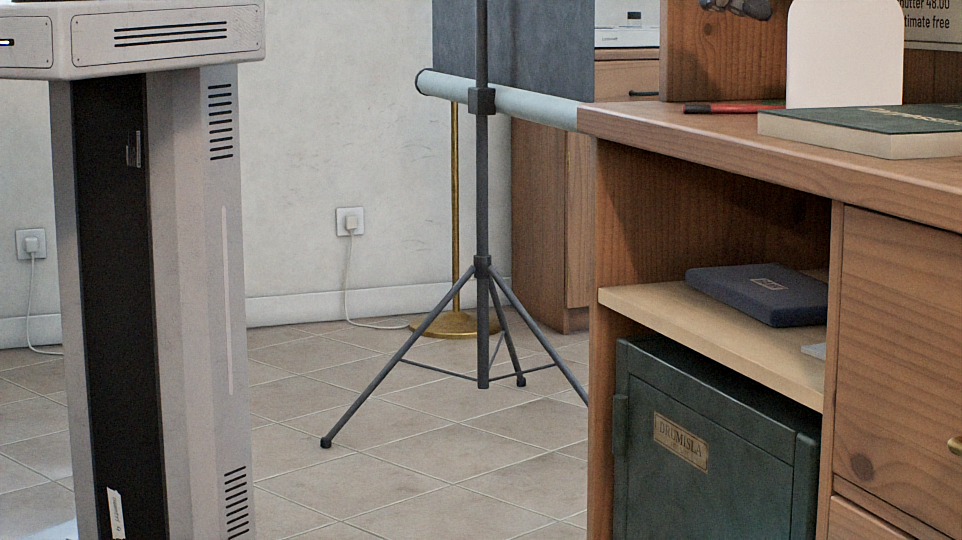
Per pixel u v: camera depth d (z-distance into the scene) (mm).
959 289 1148
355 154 4545
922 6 1721
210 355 1901
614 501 1834
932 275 1180
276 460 3313
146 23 1589
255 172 4447
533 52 3203
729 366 1519
